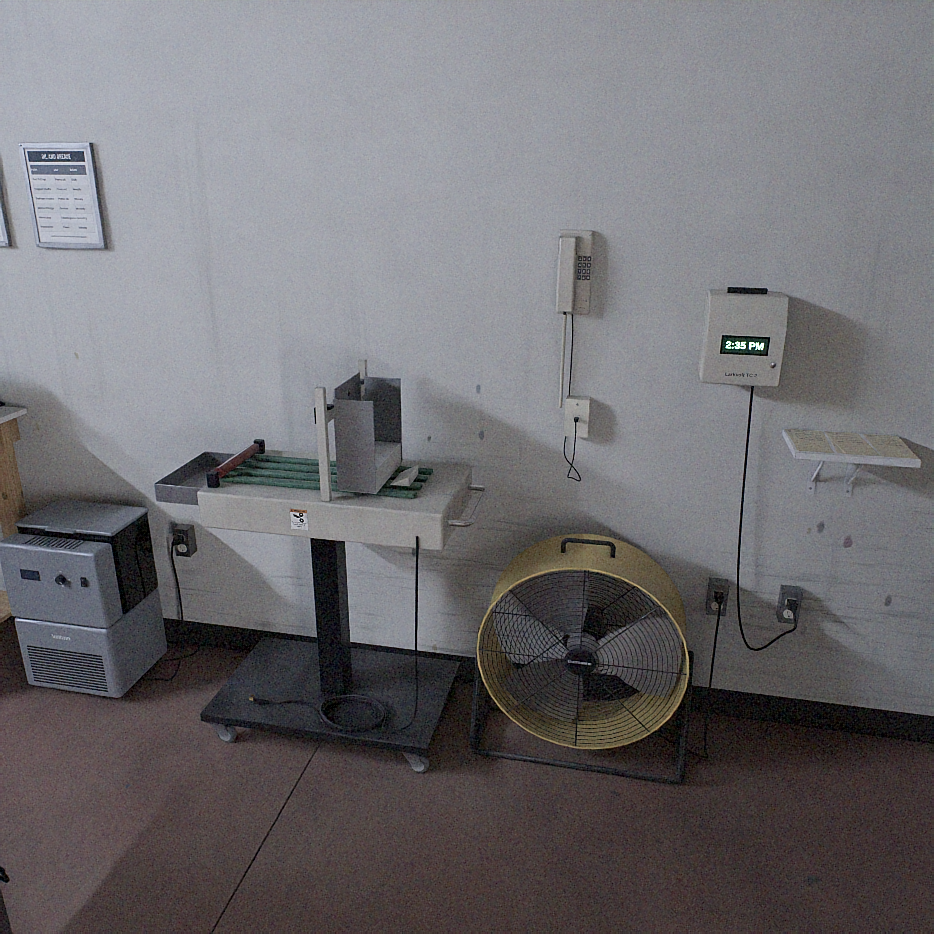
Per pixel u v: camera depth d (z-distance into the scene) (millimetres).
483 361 2394
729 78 2008
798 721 2575
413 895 1972
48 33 2337
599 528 2498
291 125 2278
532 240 2245
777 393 2244
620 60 2046
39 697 2702
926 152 1972
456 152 2208
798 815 2223
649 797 2284
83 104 2387
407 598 2736
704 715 2629
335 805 2250
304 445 2620
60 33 2330
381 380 2306
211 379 2610
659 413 2334
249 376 2577
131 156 2411
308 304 2451
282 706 2466
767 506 2360
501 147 2179
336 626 2435
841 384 2200
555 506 2504
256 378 2574
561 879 2019
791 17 1937
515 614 2503
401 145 2233
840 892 1986
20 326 2696
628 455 2398
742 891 1987
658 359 2282
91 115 2394
